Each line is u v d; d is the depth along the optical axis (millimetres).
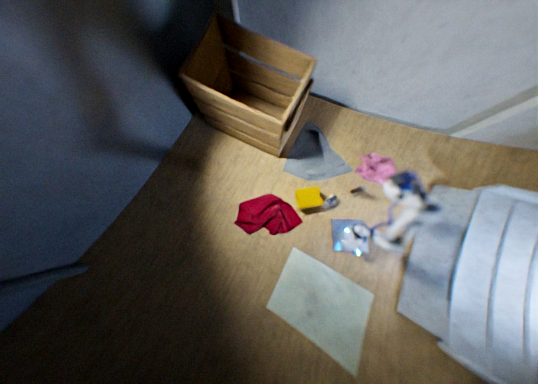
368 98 826
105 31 517
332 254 699
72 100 507
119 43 544
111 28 524
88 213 661
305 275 682
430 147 801
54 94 483
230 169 802
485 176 764
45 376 650
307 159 804
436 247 677
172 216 754
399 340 636
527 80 652
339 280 676
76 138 540
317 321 646
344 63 743
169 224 745
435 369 623
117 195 713
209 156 822
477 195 704
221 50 713
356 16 626
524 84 661
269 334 640
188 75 610
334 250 702
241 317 654
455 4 559
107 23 517
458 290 631
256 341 637
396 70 701
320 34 700
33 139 488
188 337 647
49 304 693
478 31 586
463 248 660
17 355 667
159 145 773
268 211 715
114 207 728
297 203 729
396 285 672
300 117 862
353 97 850
